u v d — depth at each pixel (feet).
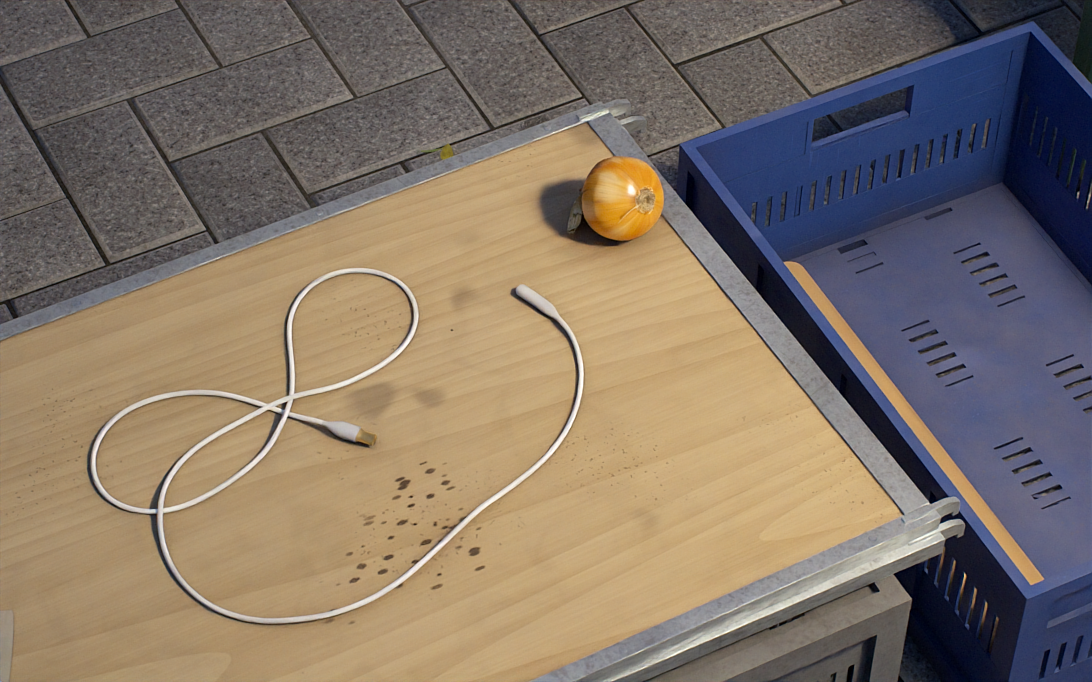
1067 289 9.495
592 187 8.014
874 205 9.582
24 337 7.865
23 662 7.134
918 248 9.614
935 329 9.371
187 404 7.710
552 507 7.488
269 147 9.967
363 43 10.327
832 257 9.581
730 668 7.286
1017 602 7.833
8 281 9.514
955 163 9.631
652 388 7.770
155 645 7.174
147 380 7.766
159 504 7.444
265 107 10.093
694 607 7.276
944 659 8.406
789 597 7.362
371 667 7.138
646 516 7.472
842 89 9.124
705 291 8.015
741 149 9.055
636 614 7.258
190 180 9.847
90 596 7.274
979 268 9.555
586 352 7.855
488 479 7.549
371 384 7.767
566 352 7.854
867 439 7.647
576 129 8.448
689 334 7.905
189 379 7.770
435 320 7.928
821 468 7.589
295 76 10.204
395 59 10.271
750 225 8.713
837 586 7.399
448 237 8.143
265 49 10.307
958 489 8.584
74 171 9.867
